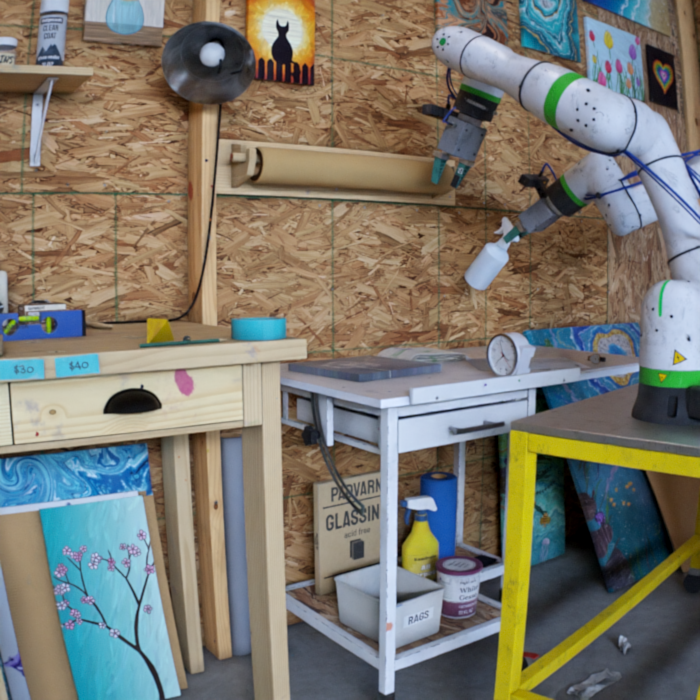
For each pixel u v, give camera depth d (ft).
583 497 7.852
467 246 7.929
